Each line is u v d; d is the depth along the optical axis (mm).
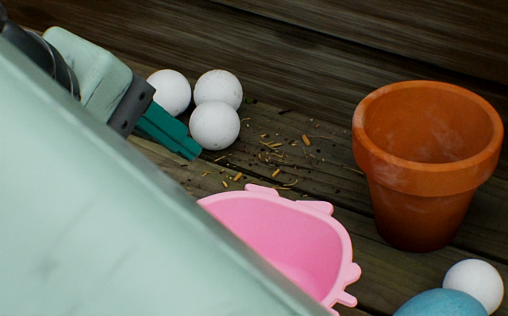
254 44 1125
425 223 893
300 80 1118
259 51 1126
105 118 624
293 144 1027
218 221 189
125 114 636
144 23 1179
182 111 1048
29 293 151
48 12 1236
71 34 627
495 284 844
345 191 980
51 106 163
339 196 976
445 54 1015
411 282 897
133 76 634
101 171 158
